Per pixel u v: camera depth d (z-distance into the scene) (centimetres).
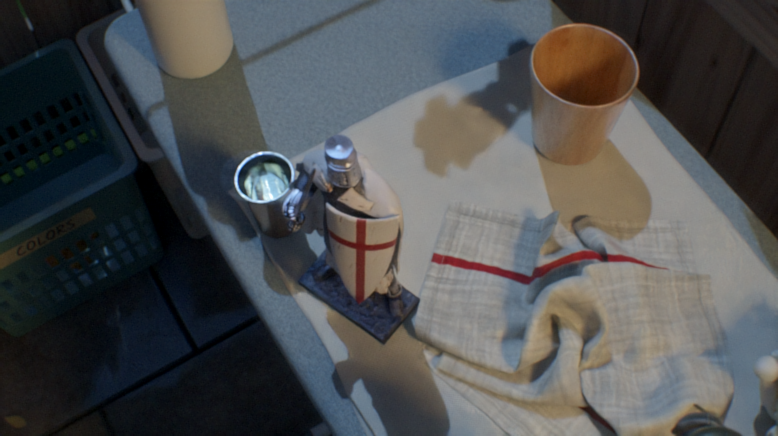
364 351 66.4
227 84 79.7
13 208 177.5
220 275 168.9
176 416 155.0
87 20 162.4
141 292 167.6
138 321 164.6
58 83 163.5
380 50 81.1
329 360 66.2
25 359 161.2
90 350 161.8
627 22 100.1
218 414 155.0
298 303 68.6
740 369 64.4
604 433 62.2
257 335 162.5
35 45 159.8
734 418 62.5
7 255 142.4
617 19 101.6
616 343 65.0
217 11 75.6
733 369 64.5
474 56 80.4
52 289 157.3
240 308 165.3
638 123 76.0
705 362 64.2
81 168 181.8
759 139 89.0
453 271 69.4
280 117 77.6
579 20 109.0
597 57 71.2
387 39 81.7
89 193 141.1
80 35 158.5
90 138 178.4
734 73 87.6
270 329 68.5
